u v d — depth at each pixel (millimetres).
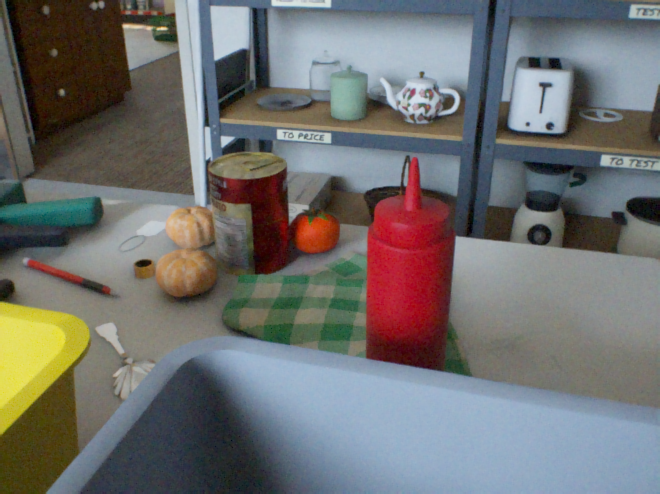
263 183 629
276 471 365
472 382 319
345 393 332
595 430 300
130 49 5930
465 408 315
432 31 2163
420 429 327
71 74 3605
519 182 2319
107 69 3932
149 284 660
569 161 1779
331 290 621
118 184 2908
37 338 371
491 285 657
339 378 330
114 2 3919
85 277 673
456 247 732
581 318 602
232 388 351
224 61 2099
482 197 1887
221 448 363
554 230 1944
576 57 2084
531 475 318
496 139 1805
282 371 338
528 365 539
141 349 560
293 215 2153
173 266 612
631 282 661
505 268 688
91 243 743
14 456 316
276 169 651
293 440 353
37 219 745
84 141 3473
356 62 2276
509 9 1643
